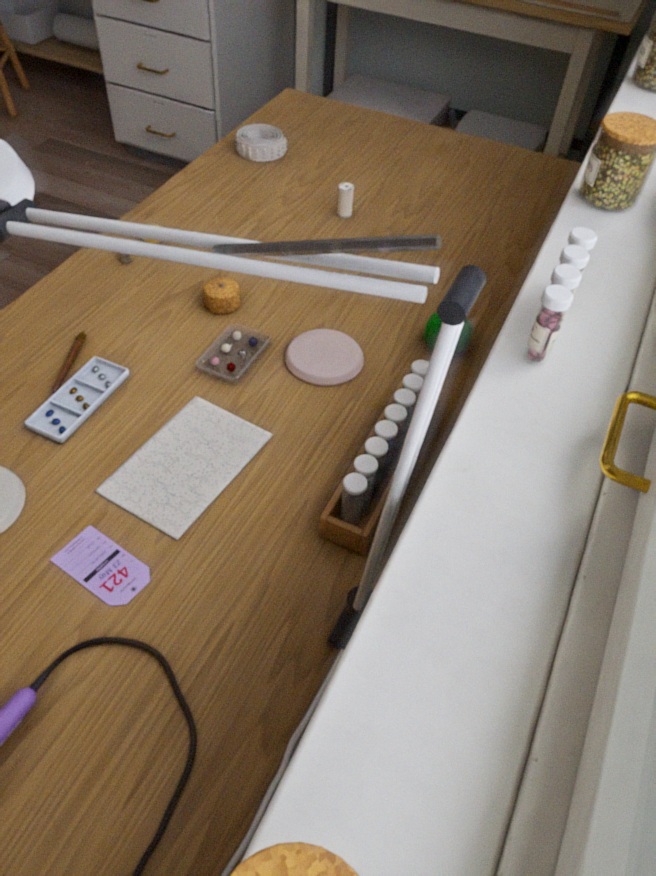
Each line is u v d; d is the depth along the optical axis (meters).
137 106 2.692
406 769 0.409
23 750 0.678
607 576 0.487
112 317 1.104
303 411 0.991
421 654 0.456
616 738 0.368
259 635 0.767
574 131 2.606
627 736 0.369
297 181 1.404
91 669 0.734
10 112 3.053
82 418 0.951
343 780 0.404
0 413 0.961
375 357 1.072
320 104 1.638
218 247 0.482
